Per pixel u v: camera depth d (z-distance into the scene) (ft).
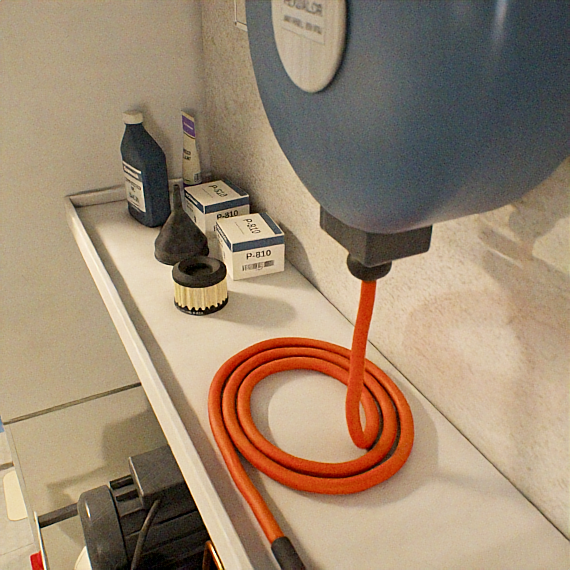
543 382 1.967
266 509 2.041
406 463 2.268
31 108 3.803
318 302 3.137
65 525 5.402
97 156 4.092
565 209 1.748
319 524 2.054
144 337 2.896
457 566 1.935
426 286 2.400
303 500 2.132
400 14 1.307
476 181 1.416
